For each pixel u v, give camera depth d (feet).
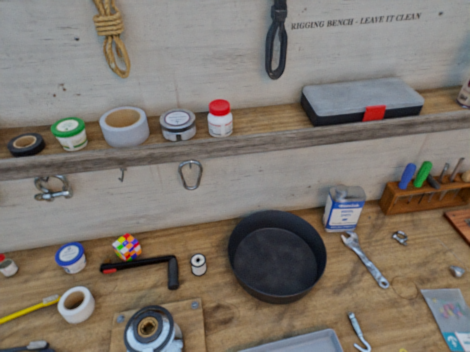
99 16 2.158
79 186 3.171
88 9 2.213
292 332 2.962
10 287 3.296
